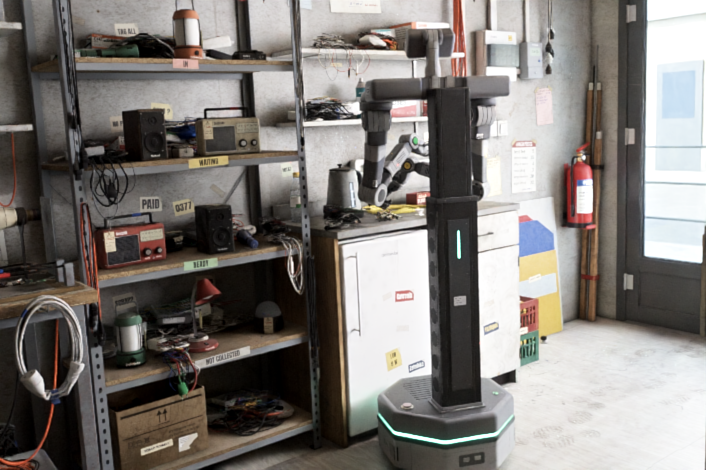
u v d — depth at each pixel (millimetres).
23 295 2008
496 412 2689
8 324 2003
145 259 2589
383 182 2884
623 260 4571
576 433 3048
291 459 2930
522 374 3768
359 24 3453
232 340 2861
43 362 2702
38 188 2637
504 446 2760
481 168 2877
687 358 3895
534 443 2973
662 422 3116
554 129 4419
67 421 2741
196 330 2793
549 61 4251
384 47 3301
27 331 2590
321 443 3025
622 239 4558
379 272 3026
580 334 4400
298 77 2776
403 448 2722
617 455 2837
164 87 2894
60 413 2756
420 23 3432
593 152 4562
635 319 4567
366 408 3048
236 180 3126
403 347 3147
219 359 2701
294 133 3285
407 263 3118
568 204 4459
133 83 2816
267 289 3270
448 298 2643
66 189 2698
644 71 4333
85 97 2710
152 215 2910
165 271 2541
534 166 4330
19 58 2561
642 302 4532
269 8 3151
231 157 2659
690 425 3074
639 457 2812
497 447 2694
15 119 2570
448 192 2606
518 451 2909
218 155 2730
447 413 2686
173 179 2951
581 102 4559
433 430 2648
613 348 4113
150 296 2935
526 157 4278
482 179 2890
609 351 4065
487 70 3910
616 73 4455
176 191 2963
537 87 4282
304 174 2856
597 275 4629
